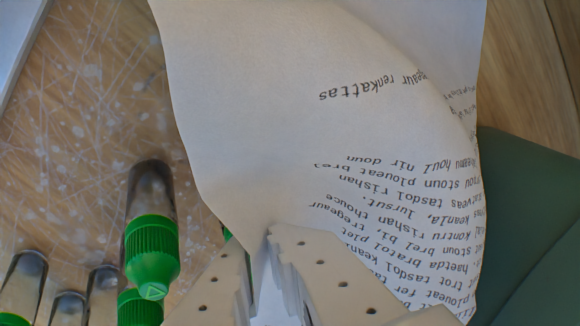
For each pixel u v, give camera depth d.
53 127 0.155
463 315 0.087
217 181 0.093
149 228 0.119
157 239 0.115
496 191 0.146
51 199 0.164
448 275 0.087
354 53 0.075
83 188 0.165
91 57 0.149
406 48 0.147
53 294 0.181
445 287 0.087
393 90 0.078
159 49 0.154
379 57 0.079
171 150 0.167
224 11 0.064
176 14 0.060
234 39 0.064
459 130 0.087
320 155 0.085
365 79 0.075
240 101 0.068
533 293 0.101
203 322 0.065
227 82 0.065
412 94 0.080
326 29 0.073
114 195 0.169
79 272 0.179
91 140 0.159
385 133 0.079
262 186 0.101
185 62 0.061
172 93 0.065
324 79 0.071
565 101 0.216
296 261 0.080
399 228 0.090
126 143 0.163
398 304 0.057
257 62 0.066
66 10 0.142
